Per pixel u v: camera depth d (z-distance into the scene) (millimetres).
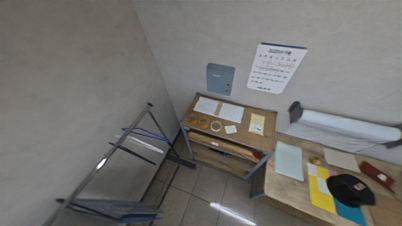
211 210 1878
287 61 979
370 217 1180
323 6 731
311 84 1055
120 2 966
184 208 1896
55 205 947
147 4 1014
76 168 985
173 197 1972
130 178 1557
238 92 1361
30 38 663
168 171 2175
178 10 967
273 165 1396
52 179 883
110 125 1125
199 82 1440
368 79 922
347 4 706
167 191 1936
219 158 1787
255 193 1685
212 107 1410
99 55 917
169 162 2257
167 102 1849
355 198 1181
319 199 1234
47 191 882
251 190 2009
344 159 1433
